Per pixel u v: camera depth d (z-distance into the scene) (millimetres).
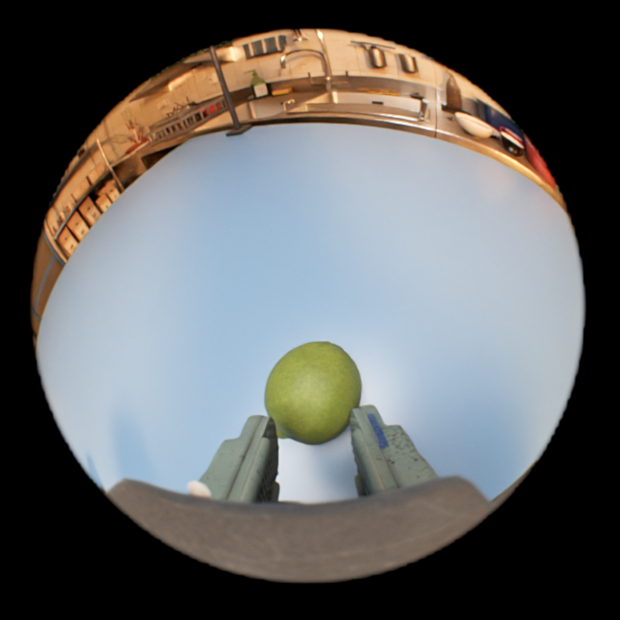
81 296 319
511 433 128
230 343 218
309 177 345
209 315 239
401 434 67
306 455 159
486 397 152
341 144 403
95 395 208
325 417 123
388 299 215
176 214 365
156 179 512
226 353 213
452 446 140
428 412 159
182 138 870
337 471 149
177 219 355
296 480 149
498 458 121
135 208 441
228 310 238
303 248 264
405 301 211
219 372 204
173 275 282
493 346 172
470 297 200
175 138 891
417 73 629
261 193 342
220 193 369
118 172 1361
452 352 179
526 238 224
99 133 977
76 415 193
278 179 357
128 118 1230
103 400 203
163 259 305
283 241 275
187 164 506
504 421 136
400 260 235
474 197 275
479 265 217
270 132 511
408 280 222
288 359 143
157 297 267
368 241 255
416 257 234
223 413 184
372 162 349
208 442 172
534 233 226
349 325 208
